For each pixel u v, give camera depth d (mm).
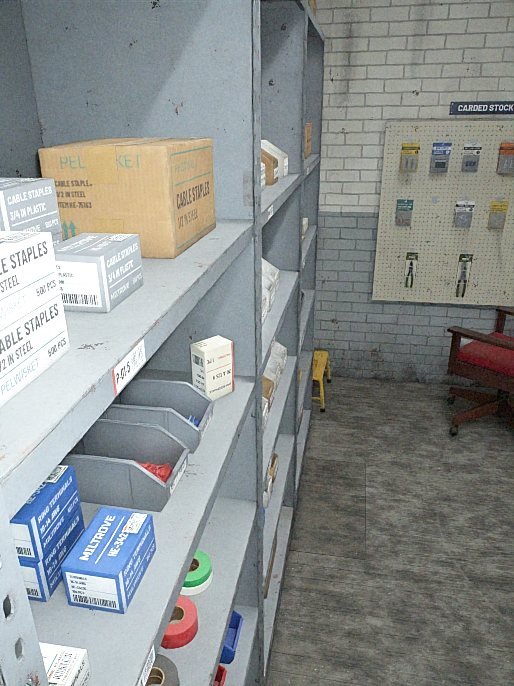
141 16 998
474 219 3373
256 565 1490
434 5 2998
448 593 2200
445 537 2489
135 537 692
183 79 1028
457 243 3448
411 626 2061
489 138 3181
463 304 3627
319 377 3467
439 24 3029
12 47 1010
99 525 713
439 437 3249
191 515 823
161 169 758
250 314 1196
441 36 3050
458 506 2683
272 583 2130
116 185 781
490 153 3211
